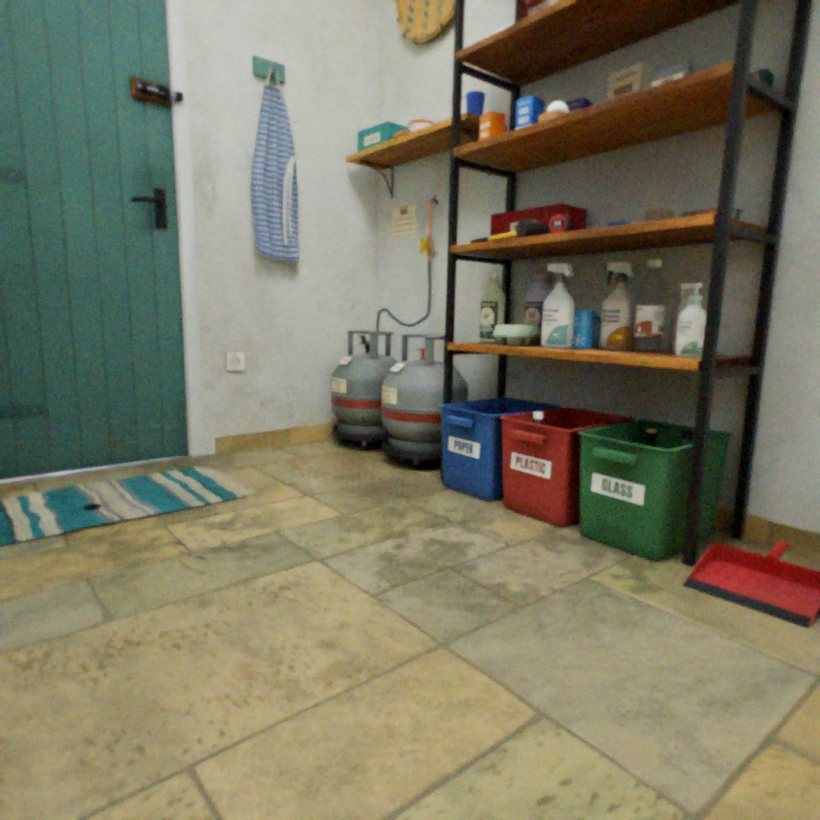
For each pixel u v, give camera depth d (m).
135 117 2.150
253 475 2.180
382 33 2.733
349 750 0.823
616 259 1.895
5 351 1.995
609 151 1.885
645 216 1.808
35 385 2.061
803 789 0.781
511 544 1.571
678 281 1.745
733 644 1.114
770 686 0.992
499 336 1.895
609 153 1.885
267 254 2.481
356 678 0.983
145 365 2.282
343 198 2.741
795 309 1.518
